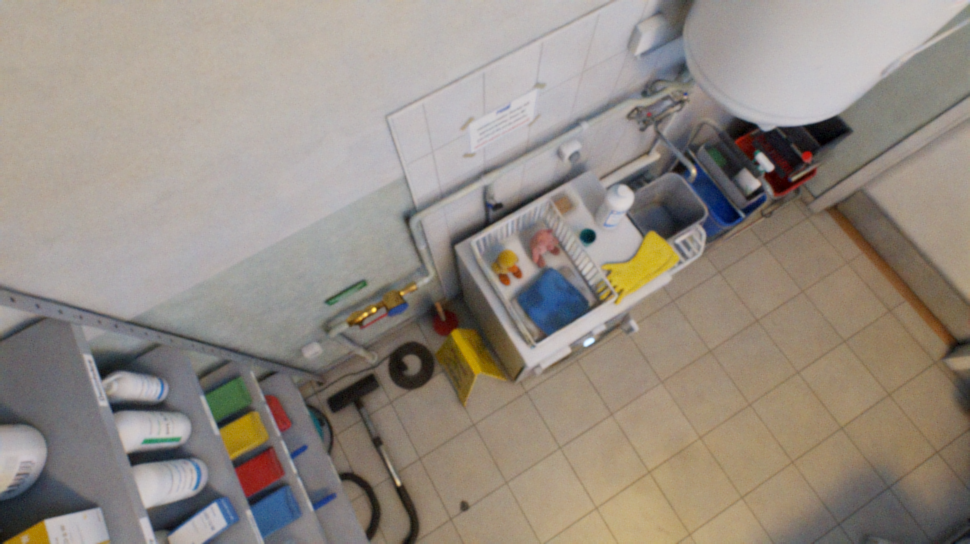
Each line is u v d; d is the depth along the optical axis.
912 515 2.280
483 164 1.458
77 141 0.719
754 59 1.020
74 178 0.770
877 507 2.292
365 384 2.459
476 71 1.064
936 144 2.146
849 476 2.332
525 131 1.422
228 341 1.587
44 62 0.608
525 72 1.165
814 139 2.120
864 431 2.390
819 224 2.711
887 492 2.310
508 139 1.408
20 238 0.813
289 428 1.979
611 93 1.511
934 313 2.528
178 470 1.117
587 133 1.678
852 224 2.686
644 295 1.743
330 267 1.521
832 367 2.482
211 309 1.350
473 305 2.304
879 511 2.287
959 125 1.987
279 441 1.605
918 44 0.940
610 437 2.400
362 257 1.584
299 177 1.062
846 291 2.597
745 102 1.116
